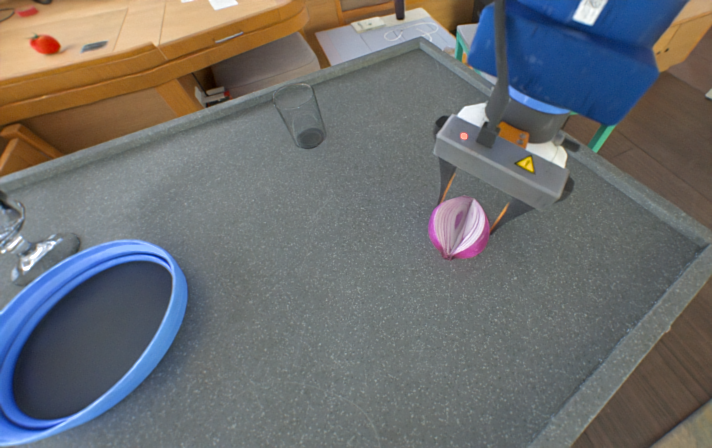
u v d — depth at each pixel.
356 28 1.811
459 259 0.355
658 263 0.345
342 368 0.290
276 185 0.433
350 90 0.571
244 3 1.181
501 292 0.330
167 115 1.139
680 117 1.819
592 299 0.323
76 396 0.280
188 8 1.167
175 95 1.096
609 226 0.376
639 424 0.944
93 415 0.266
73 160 0.458
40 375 0.291
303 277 0.347
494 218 0.388
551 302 0.322
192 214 0.406
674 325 1.116
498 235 0.373
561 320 0.311
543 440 0.243
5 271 0.363
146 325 0.316
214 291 0.340
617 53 0.145
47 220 0.407
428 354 0.295
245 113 0.537
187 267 0.359
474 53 0.178
